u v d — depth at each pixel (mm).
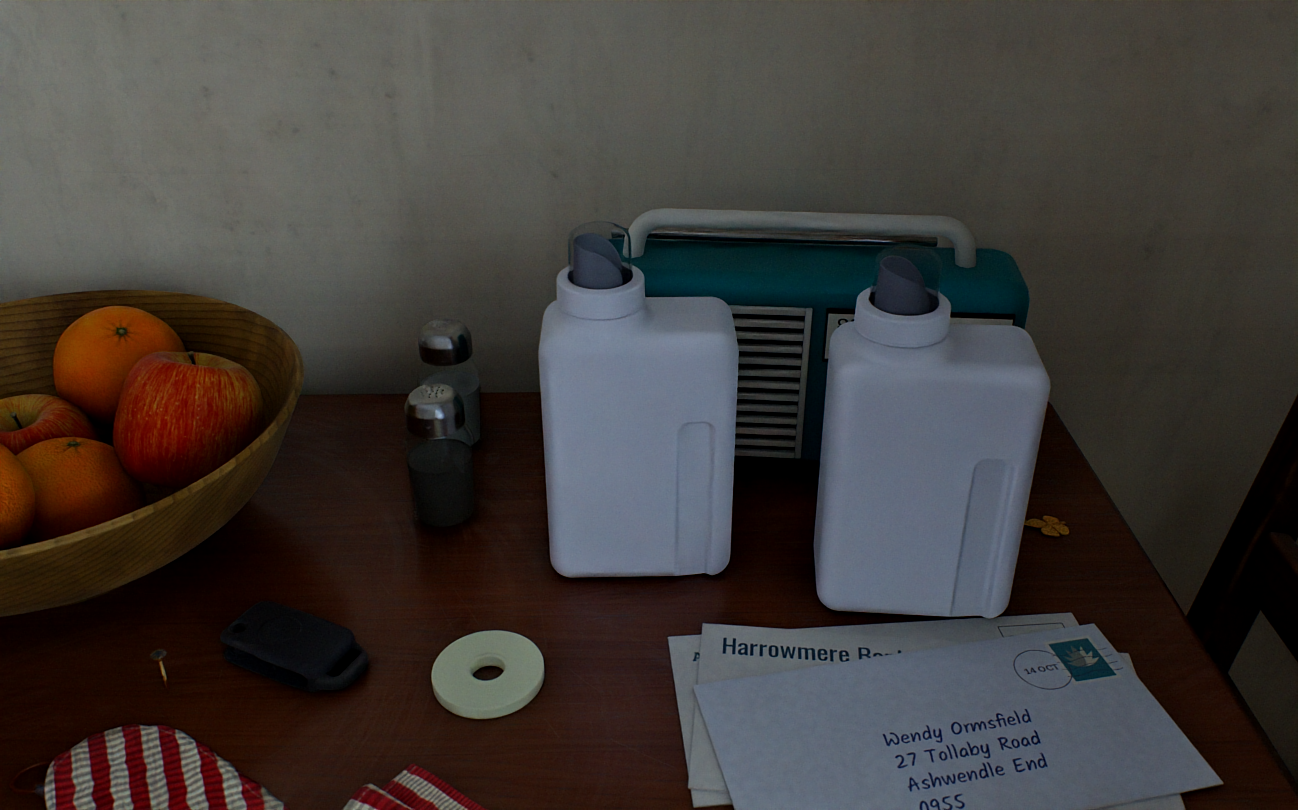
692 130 763
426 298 821
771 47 737
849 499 583
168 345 700
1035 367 546
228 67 735
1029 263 819
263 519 701
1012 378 543
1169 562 962
